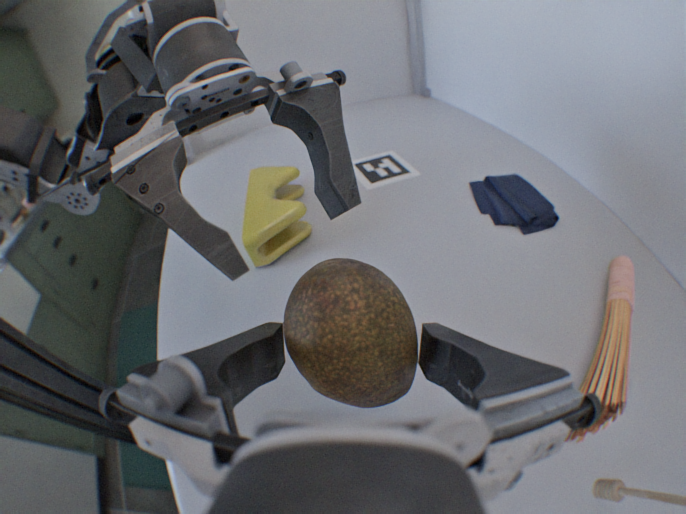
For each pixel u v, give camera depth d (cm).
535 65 32.4
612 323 15.5
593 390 12.1
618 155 24.2
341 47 57.6
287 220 30.3
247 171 50.2
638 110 16.6
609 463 9.1
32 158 11.6
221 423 6.3
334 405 20.6
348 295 11.7
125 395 5.6
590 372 14.0
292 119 14.6
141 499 55.2
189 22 9.2
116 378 99.6
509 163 41.6
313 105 13.6
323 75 14.5
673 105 10.8
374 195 38.7
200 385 6.4
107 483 56.1
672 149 13.5
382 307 11.8
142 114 16.3
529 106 40.2
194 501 13.8
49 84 82.1
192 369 6.4
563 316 21.3
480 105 54.6
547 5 20.4
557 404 5.1
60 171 16.3
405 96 72.8
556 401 5.2
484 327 23.1
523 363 7.8
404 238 32.3
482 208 33.9
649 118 15.3
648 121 15.7
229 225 39.1
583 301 21.6
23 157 10.6
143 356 109.0
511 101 44.4
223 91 11.6
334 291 11.8
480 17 36.2
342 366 11.2
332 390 11.8
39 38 54.6
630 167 22.5
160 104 16.1
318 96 13.8
